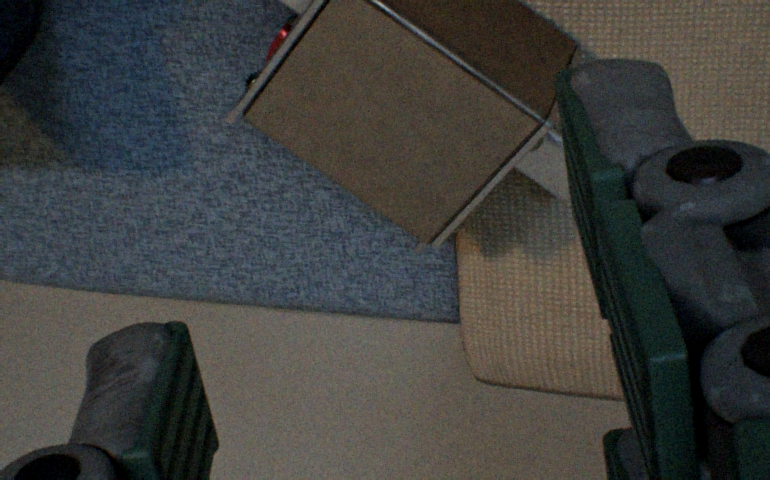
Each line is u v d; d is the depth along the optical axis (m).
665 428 0.143
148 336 0.209
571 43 0.327
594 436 0.433
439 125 0.316
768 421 0.129
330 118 0.323
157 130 0.375
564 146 0.197
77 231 0.400
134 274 0.405
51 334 0.486
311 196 0.376
